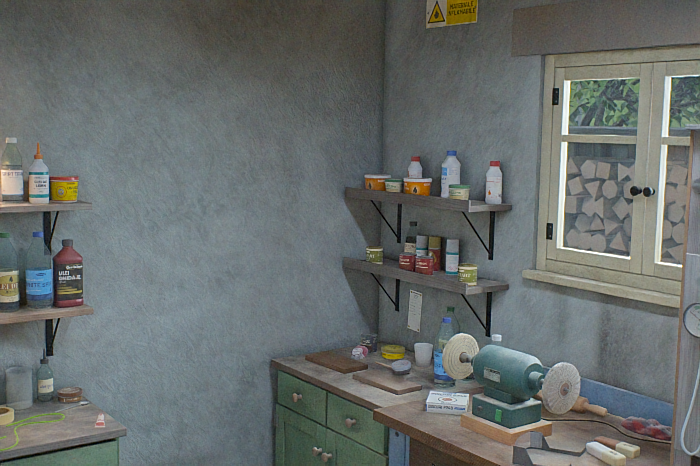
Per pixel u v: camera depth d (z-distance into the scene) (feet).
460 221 11.615
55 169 10.149
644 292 9.285
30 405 10.051
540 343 10.594
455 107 11.582
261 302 11.939
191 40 10.960
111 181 10.550
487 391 9.092
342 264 12.662
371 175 12.132
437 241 11.739
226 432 11.830
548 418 9.535
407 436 9.492
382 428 10.155
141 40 10.586
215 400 11.682
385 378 10.944
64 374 10.458
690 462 6.721
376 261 12.211
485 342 11.352
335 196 12.469
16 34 9.749
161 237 10.997
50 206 9.604
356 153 12.604
